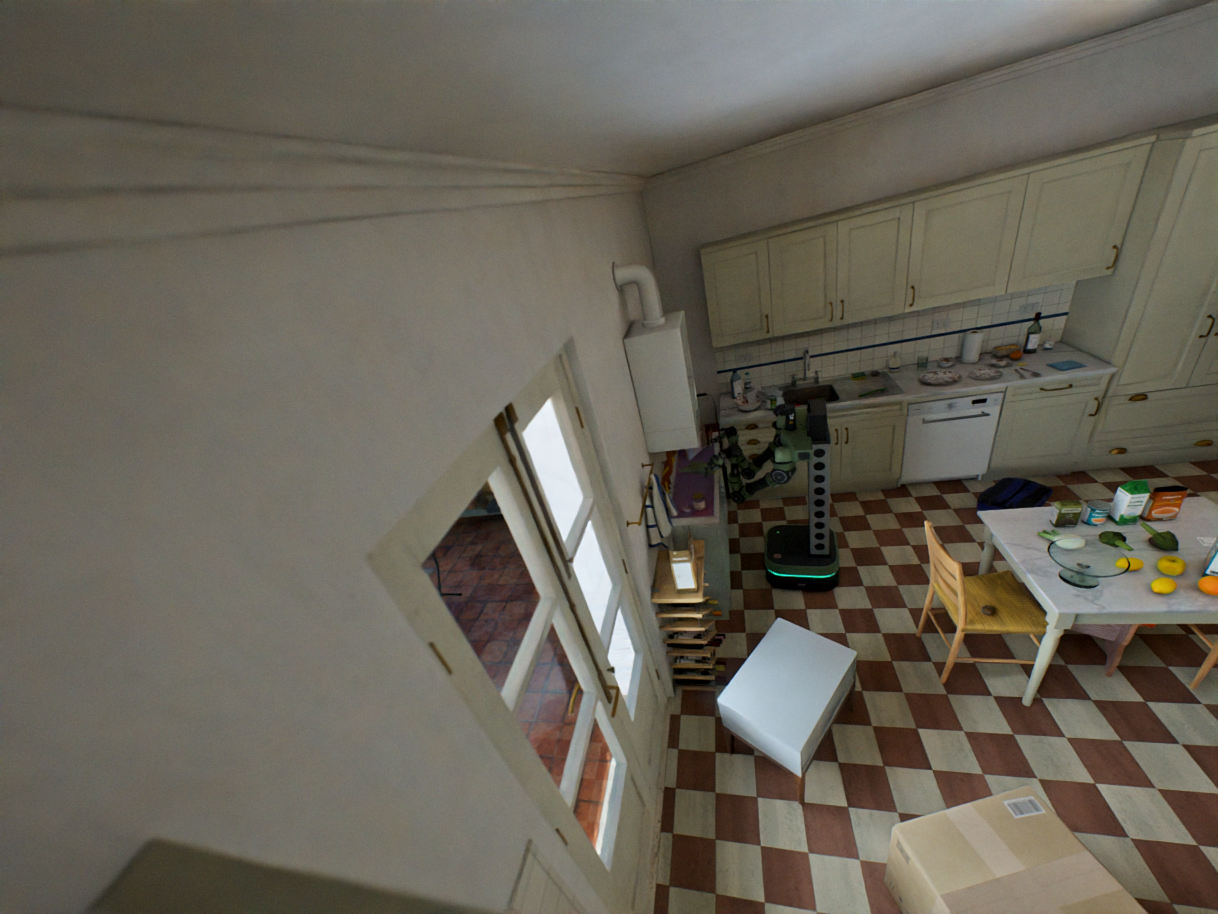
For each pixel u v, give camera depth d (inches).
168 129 15.77
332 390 25.06
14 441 13.91
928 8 31.06
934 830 61.12
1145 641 93.17
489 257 43.46
